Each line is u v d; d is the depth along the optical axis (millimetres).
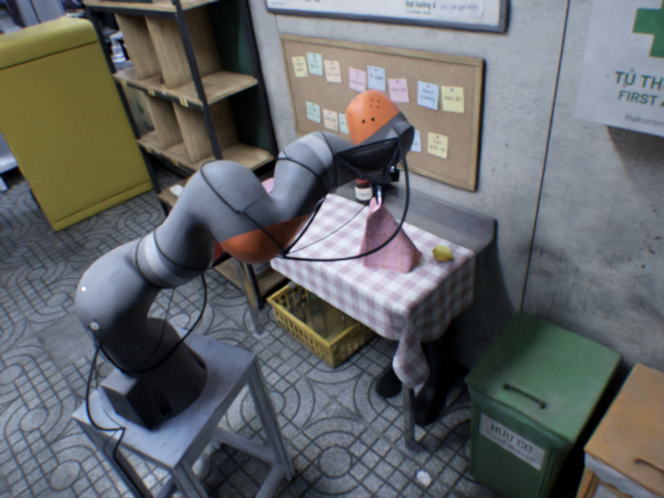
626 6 913
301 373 2226
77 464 1980
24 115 3118
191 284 2854
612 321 1448
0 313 2855
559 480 1691
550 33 1166
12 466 2005
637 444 1183
